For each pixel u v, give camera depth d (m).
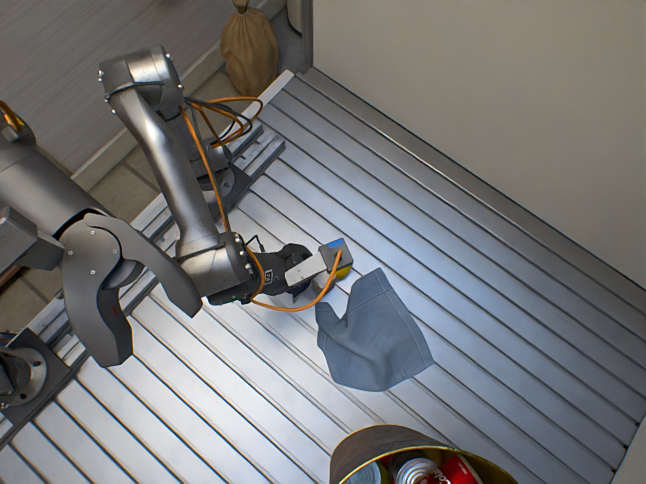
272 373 0.834
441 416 0.815
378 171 0.978
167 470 0.778
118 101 0.418
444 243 0.926
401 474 0.640
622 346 0.863
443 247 0.923
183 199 0.435
